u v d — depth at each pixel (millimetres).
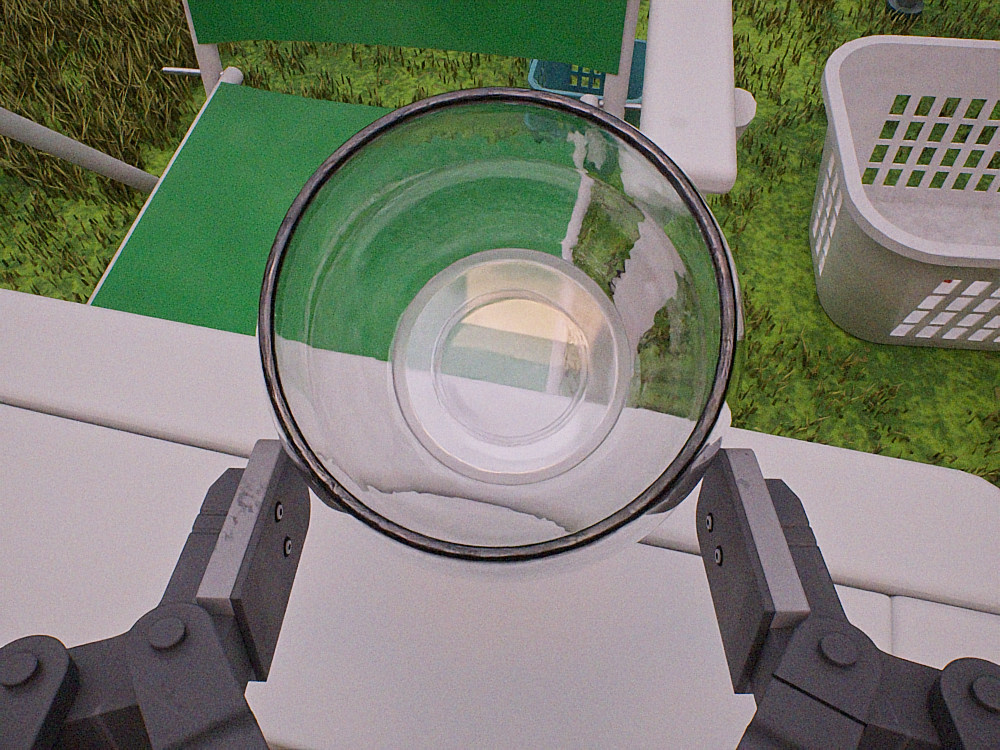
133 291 689
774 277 1183
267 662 125
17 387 281
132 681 100
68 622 238
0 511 258
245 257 722
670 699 221
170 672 101
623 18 752
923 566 236
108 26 1540
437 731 219
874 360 1103
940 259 861
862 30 1474
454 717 221
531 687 224
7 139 1342
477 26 809
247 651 120
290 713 223
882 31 1458
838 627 107
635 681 224
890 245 877
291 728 221
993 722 95
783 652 109
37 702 97
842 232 1001
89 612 239
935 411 1059
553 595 237
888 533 242
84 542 251
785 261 1198
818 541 241
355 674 228
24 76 1409
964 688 99
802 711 97
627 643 229
